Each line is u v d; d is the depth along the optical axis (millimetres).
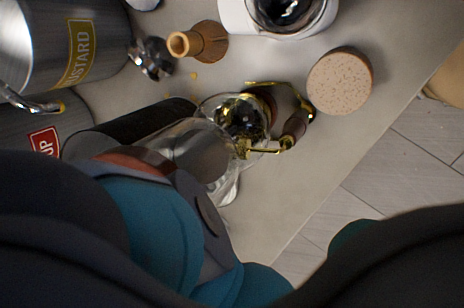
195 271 55
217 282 65
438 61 417
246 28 313
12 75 374
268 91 491
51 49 387
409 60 426
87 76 481
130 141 365
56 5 394
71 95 579
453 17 399
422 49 418
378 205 1436
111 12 483
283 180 529
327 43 448
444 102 1027
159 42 517
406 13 411
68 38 407
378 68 439
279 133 506
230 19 314
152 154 208
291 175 522
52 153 519
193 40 409
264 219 562
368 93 365
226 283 66
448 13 399
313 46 454
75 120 560
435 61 418
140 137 381
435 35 409
